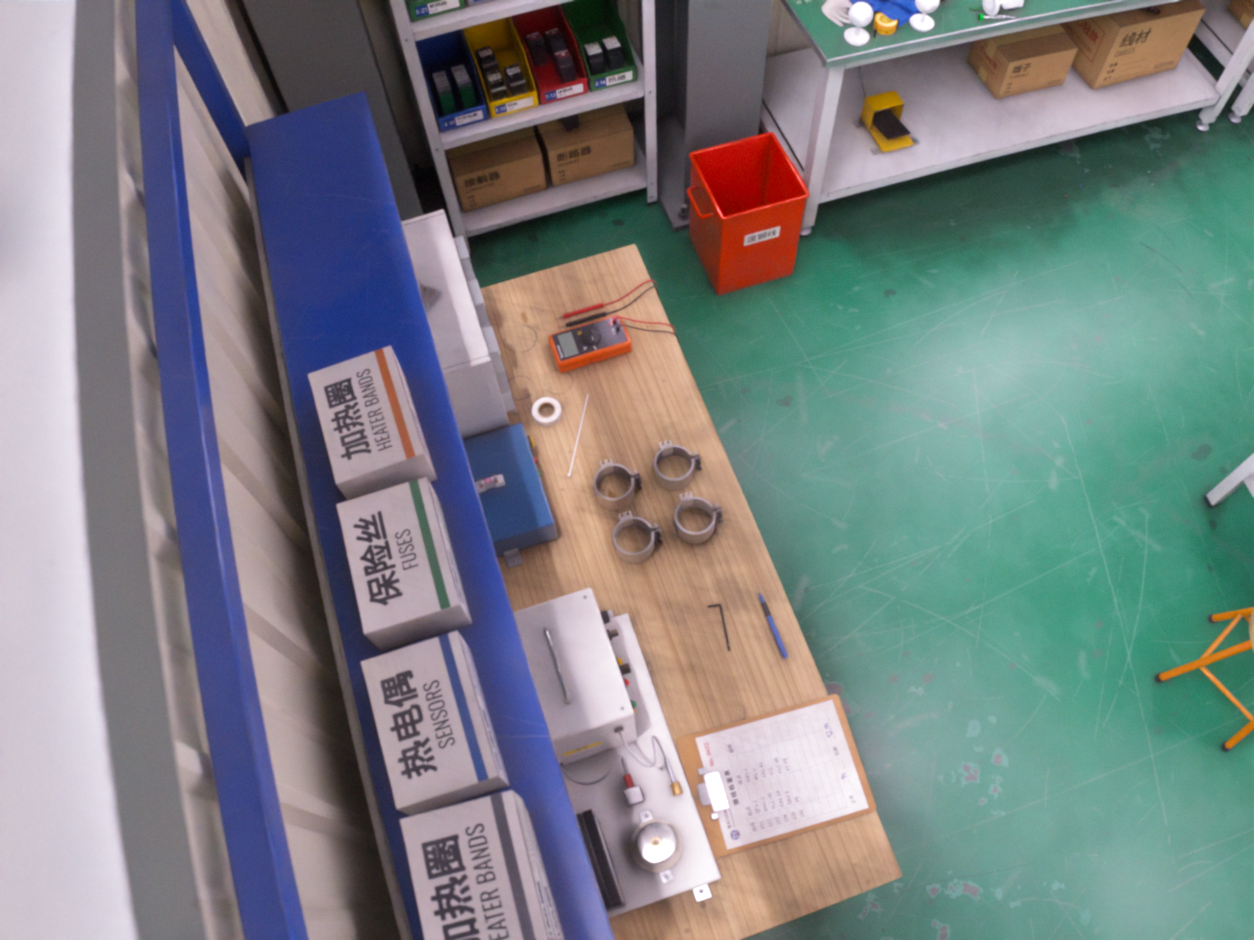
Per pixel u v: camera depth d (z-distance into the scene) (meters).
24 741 0.340
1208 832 2.394
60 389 0.410
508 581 1.925
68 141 0.481
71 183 0.467
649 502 1.992
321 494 1.296
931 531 2.818
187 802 0.755
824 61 2.577
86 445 0.404
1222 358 3.054
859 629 2.694
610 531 1.966
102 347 0.454
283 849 0.752
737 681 1.821
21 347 0.422
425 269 1.867
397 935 1.232
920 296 3.192
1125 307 3.154
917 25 2.606
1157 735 2.520
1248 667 2.590
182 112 1.459
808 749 1.756
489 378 1.818
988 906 2.349
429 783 1.045
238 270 1.516
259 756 0.774
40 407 0.406
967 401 3.008
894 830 2.447
